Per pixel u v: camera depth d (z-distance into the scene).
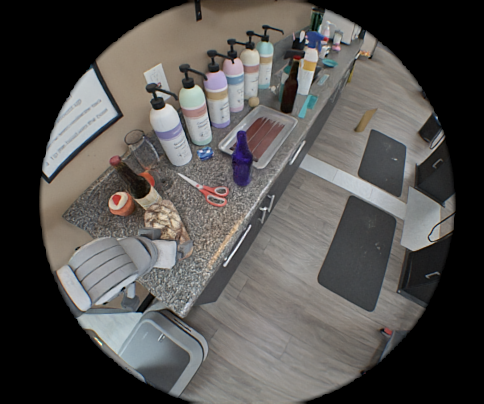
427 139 2.050
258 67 0.734
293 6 0.911
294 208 1.583
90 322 1.102
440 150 1.465
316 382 0.983
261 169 0.652
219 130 0.745
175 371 0.815
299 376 1.009
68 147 0.384
